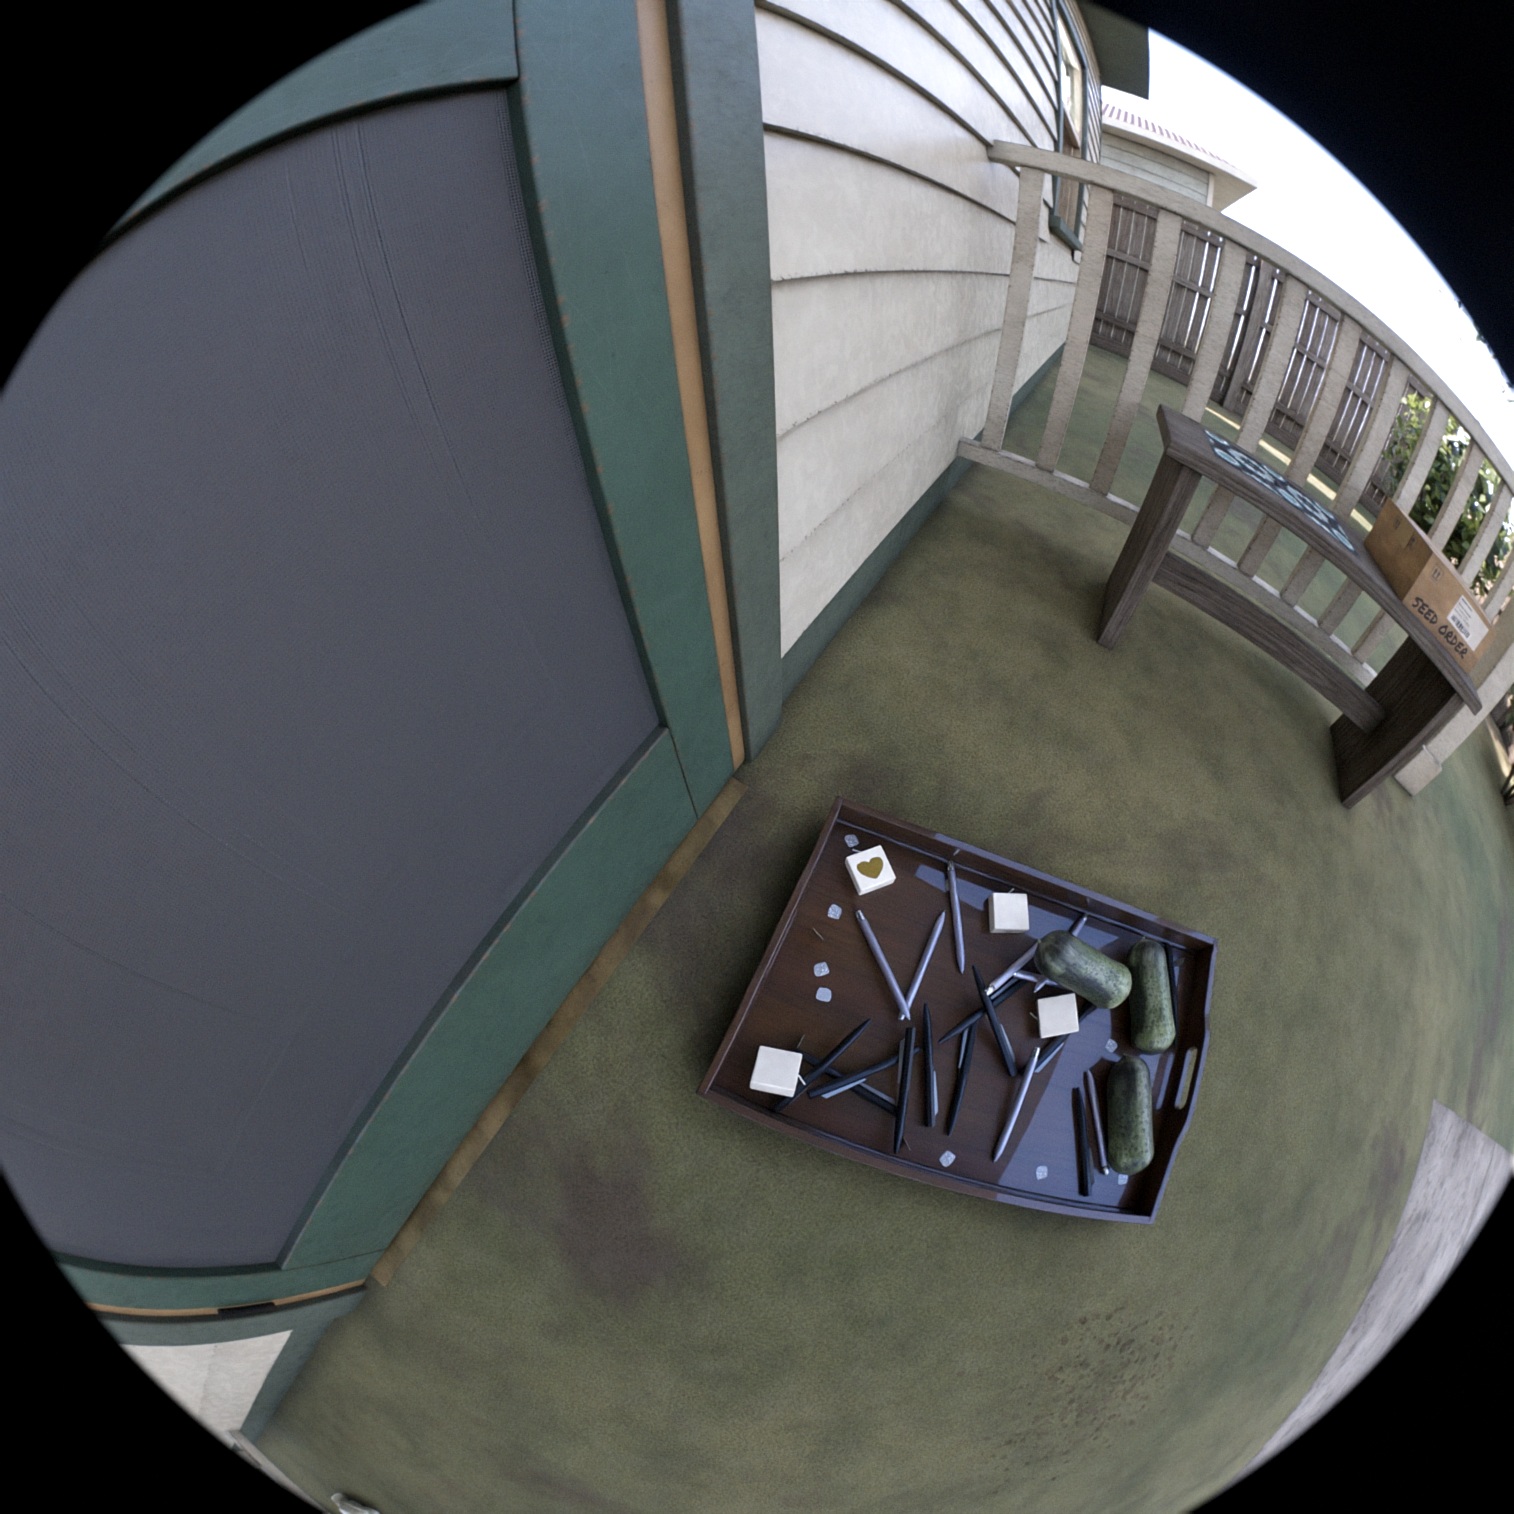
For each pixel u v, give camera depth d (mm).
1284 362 362
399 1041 349
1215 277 1516
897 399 603
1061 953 471
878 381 538
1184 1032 466
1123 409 683
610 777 473
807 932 580
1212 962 475
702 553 418
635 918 620
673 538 367
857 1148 445
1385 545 351
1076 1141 425
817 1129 464
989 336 839
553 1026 551
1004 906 562
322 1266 254
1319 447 425
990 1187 409
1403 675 454
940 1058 496
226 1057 179
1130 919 532
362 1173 308
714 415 324
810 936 577
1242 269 277
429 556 219
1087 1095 451
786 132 179
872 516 730
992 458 947
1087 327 593
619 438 270
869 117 195
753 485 408
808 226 269
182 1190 120
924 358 586
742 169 176
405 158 62
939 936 568
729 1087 495
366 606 201
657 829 579
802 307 342
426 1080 368
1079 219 1175
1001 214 523
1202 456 456
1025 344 1171
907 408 642
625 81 79
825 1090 468
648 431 286
